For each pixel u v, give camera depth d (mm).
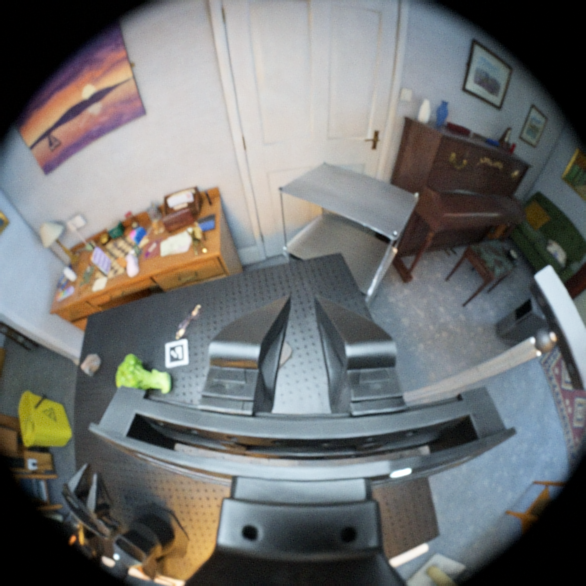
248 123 912
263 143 1045
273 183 1305
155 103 642
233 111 820
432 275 1722
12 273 600
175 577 203
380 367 70
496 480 716
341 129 1044
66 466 811
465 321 1452
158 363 606
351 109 928
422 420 53
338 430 54
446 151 885
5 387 1057
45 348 1446
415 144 994
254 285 753
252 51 563
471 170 1011
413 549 254
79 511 123
